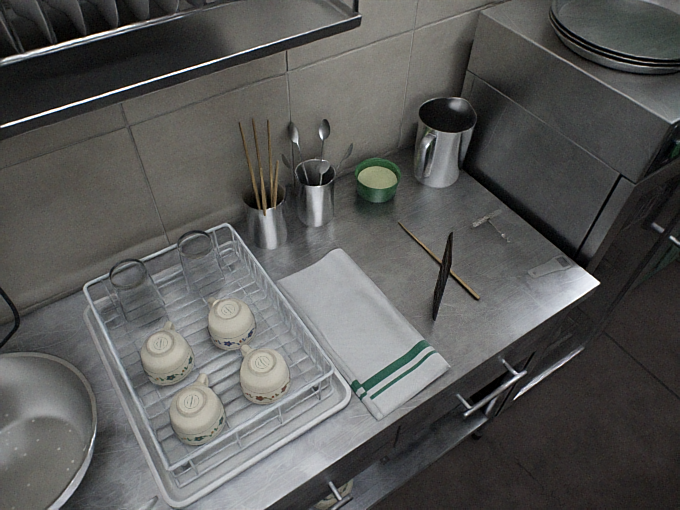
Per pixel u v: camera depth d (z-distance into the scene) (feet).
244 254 3.362
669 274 7.211
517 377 3.480
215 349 3.156
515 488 5.392
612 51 2.993
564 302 3.440
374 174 4.051
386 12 3.356
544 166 3.614
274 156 3.624
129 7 2.035
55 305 3.336
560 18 3.340
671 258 6.317
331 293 3.420
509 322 3.332
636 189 3.162
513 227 3.852
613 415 5.911
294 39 2.115
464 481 5.424
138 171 3.086
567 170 3.466
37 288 3.224
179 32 2.188
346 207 3.943
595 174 3.299
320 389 2.771
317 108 3.560
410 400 2.987
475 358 3.165
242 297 3.289
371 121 3.954
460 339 3.246
